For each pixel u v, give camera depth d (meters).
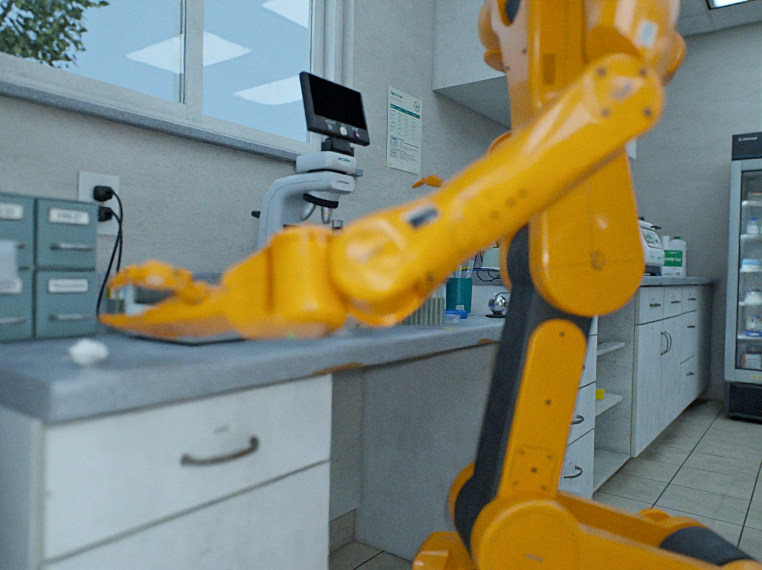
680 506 2.271
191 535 0.701
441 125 2.310
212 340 0.845
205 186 1.426
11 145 1.080
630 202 0.811
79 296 0.892
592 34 0.633
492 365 1.628
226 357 0.726
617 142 0.570
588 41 0.645
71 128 1.166
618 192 0.808
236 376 0.718
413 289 0.600
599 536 0.816
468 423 1.673
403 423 1.809
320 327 0.557
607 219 0.807
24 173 1.099
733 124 4.222
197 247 1.412
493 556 0.797
